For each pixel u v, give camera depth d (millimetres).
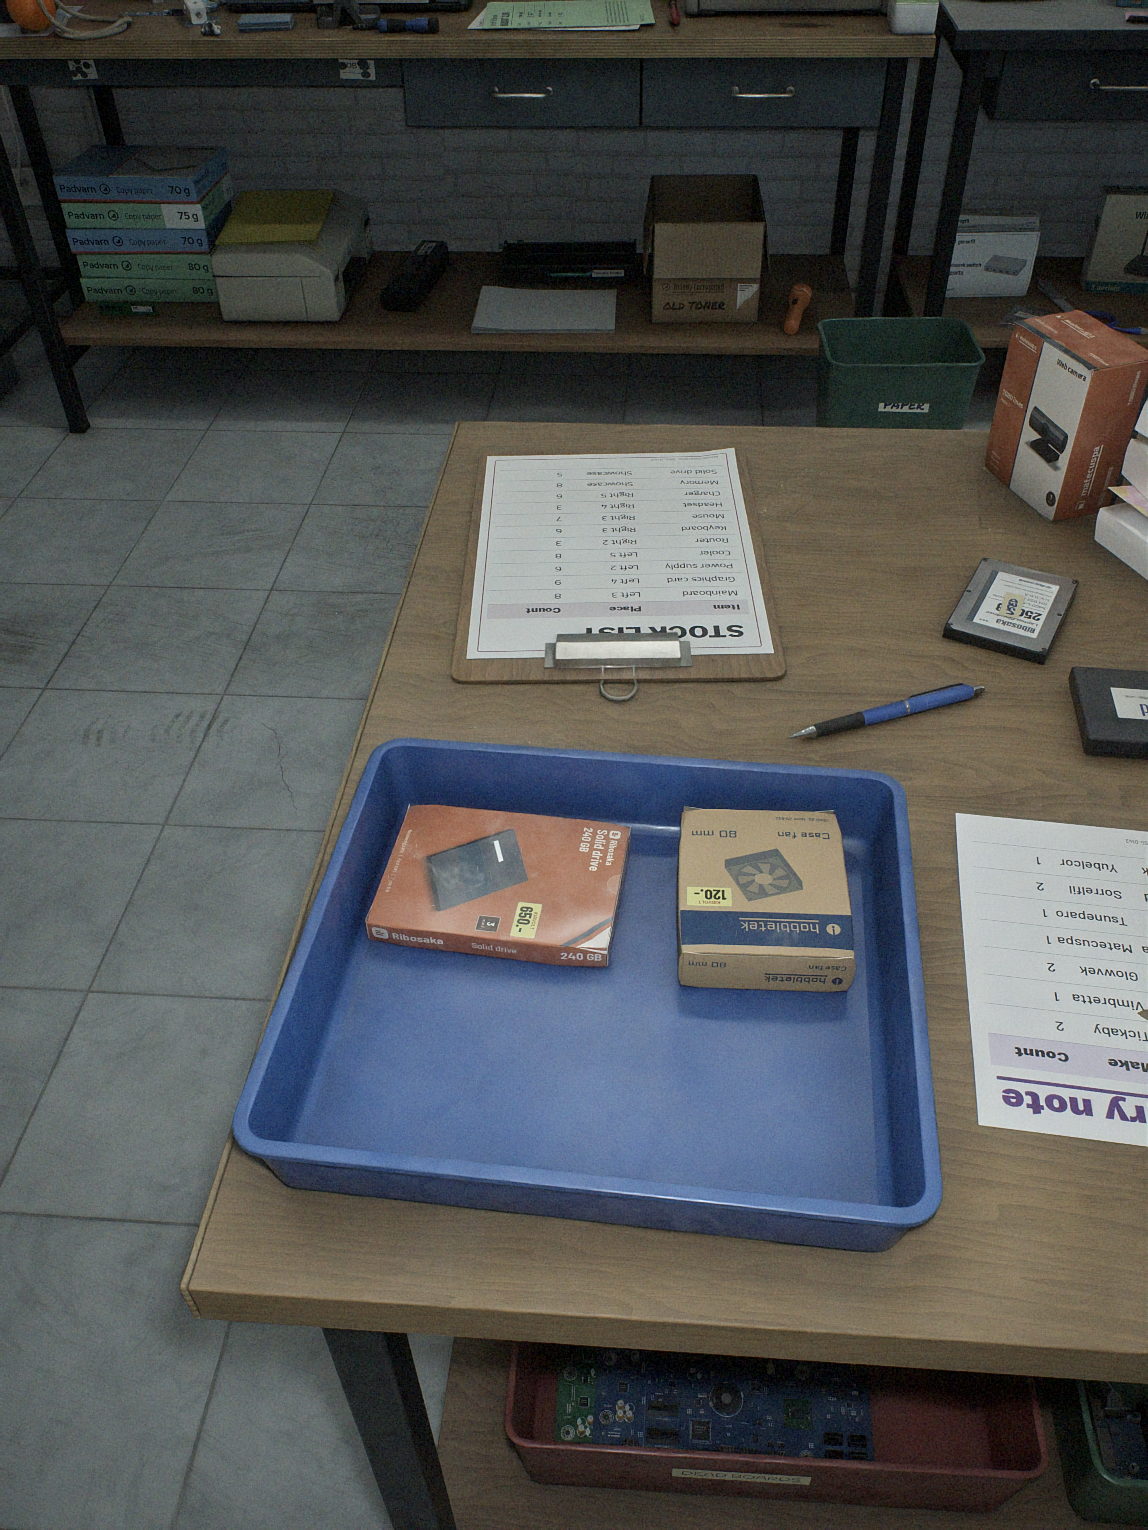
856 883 693
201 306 2705
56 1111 1453
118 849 1768
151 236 2630
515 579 923
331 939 633
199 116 2843
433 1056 614
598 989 642
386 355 2975
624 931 671
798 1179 561
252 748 1925
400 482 2524
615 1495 961
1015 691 822
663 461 1052
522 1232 549
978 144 2761
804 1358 533
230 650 2113
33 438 2694
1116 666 840
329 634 2142
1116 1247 539
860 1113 586
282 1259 542
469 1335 543
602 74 2162
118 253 2657
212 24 2146
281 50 2143
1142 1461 965
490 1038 621
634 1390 997
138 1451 1178
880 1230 514
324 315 2605
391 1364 661
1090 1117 586
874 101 2158
